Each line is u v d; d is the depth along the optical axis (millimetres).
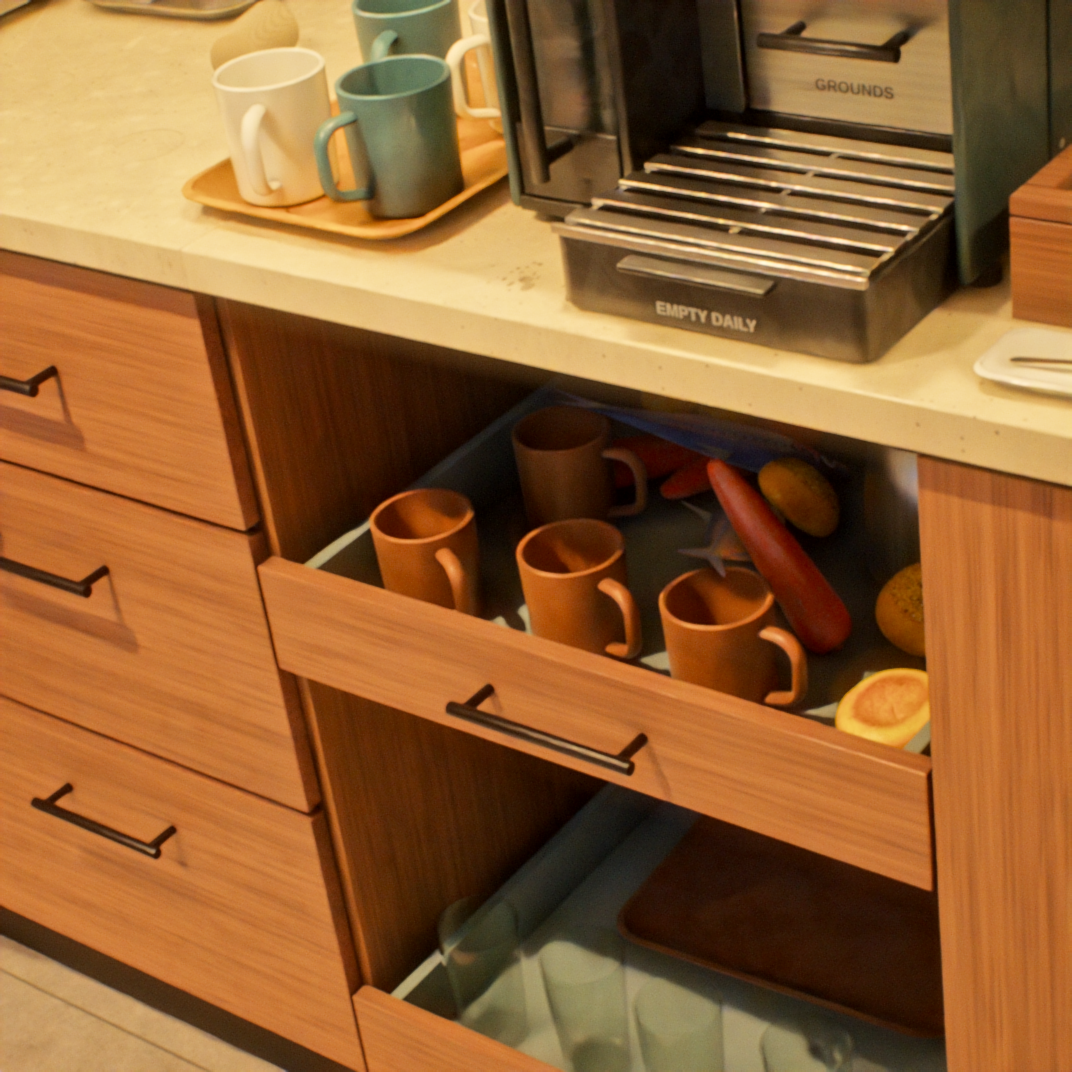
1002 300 1325
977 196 1306
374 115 1492
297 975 1966
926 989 1942
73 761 2022
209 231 1572
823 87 1420
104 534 1819
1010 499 1260
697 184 1386
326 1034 1984
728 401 1317
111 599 1859
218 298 1622
